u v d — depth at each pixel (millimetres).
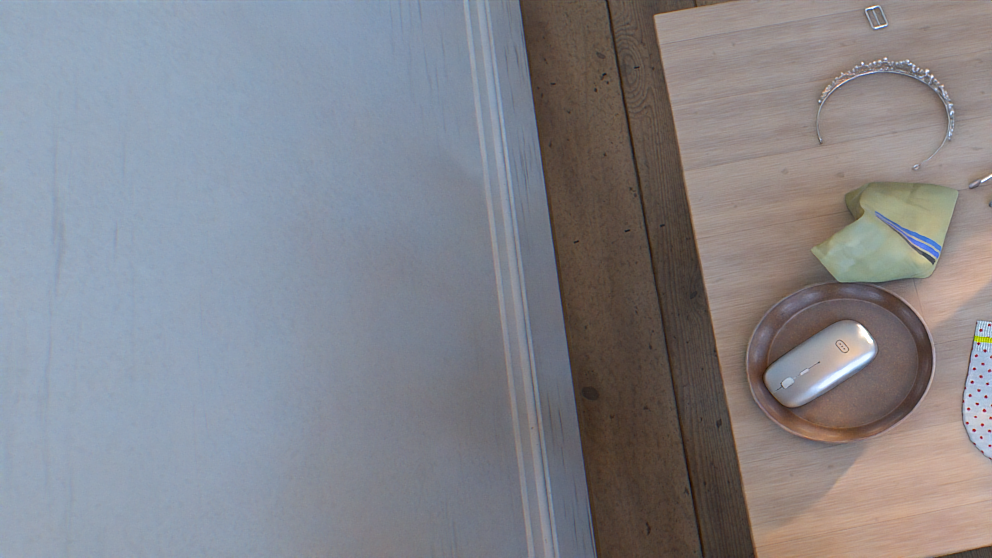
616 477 1547
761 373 835
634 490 1540
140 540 702
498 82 1611
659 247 1671
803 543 800
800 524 805
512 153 1590
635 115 1753
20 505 619
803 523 805
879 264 814
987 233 885
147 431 733
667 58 947
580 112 1755
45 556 627
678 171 1716
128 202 773
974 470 817
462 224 1379
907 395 832
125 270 752
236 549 793
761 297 868
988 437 822
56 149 717
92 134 754
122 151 780
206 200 863
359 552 952
